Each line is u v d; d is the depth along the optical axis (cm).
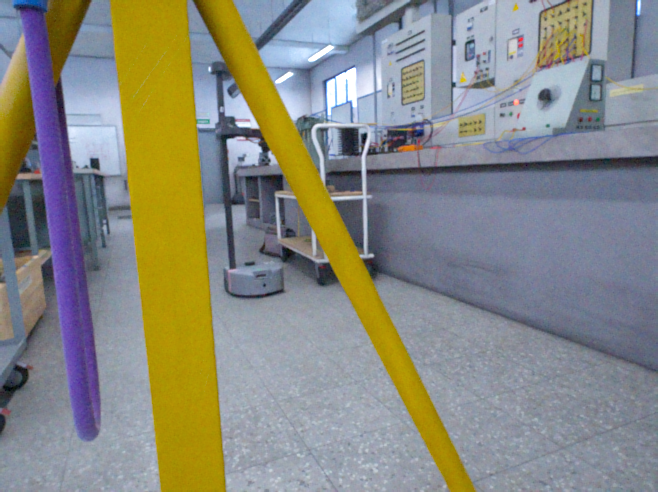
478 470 112.8
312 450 123.5
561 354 179.8
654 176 156.6
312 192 46.5
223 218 835.4
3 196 36.7
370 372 170.2
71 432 137.0
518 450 120.1
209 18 41.1
